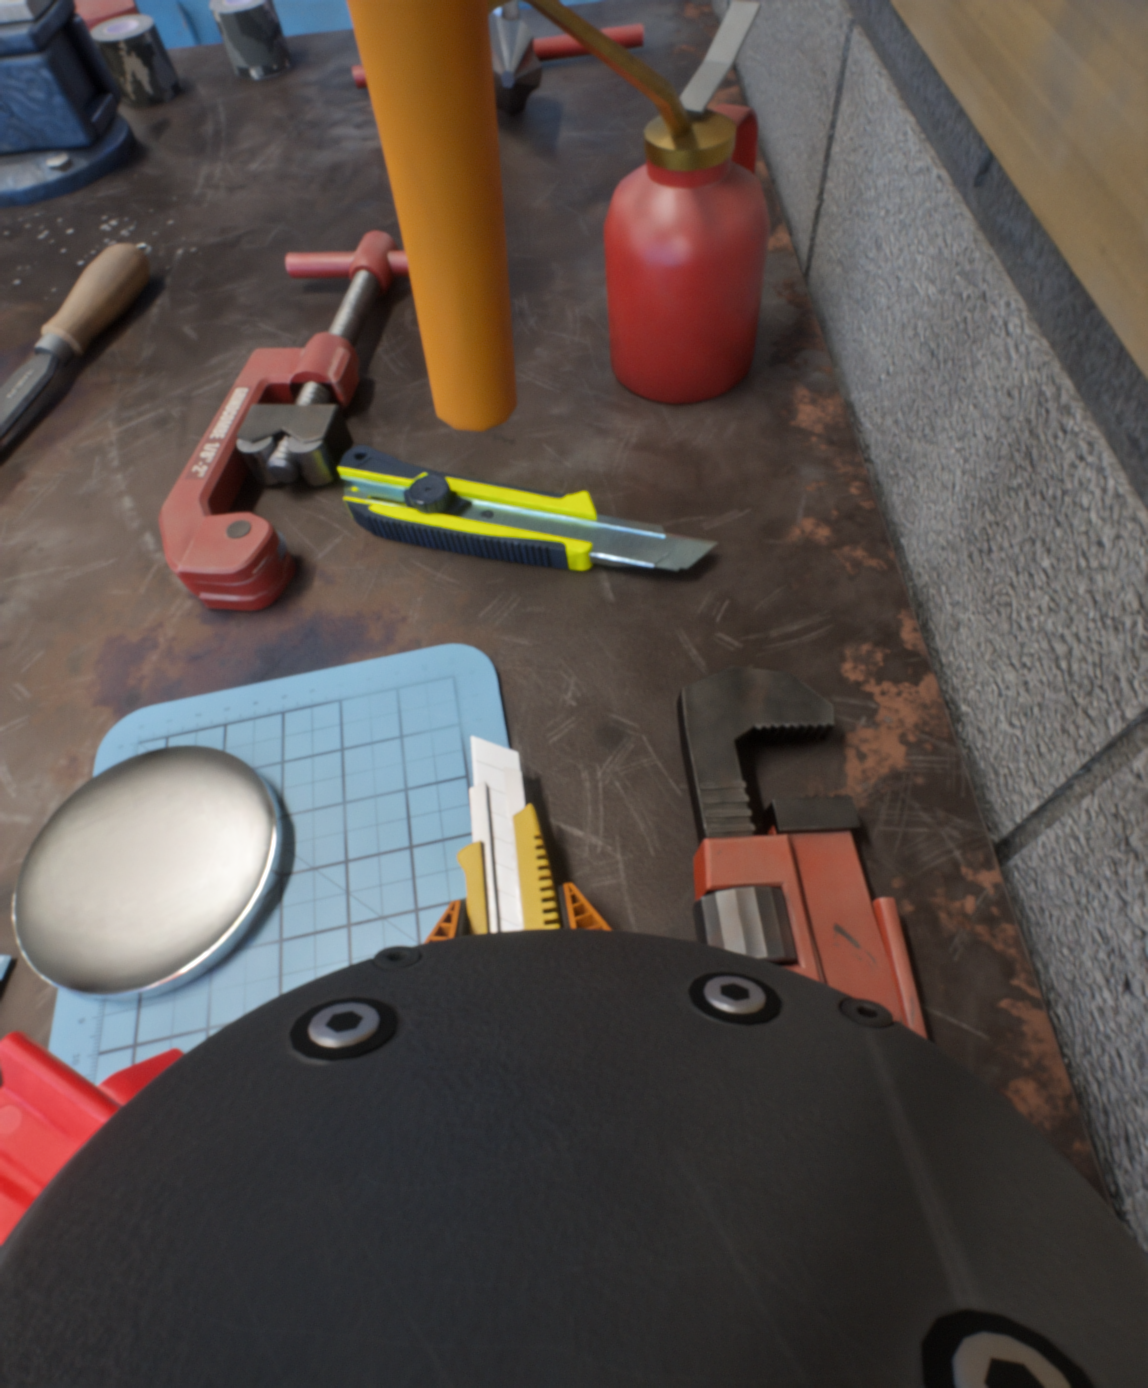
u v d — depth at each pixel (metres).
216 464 0.383
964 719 0.307
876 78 0.353
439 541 0.369
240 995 0.265
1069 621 0.232
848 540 0.359
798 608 0.340
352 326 0.449
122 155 0.634
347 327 0.447
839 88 0.407
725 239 0.349
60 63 0.584
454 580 0.364
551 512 0.368
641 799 0.297
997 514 0.270
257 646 0.352
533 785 0.304
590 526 0.363
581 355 0.450
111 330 0.502
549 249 0.514
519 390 0.437
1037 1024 0.245
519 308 0.480
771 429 0.404
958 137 0.278
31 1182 0.184
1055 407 0.231
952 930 0.262
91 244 0.566
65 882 0.281
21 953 0.283
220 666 0.347
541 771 0.307
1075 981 0.238
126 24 0.674
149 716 0.331
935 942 0.261
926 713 0.308
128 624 0.365
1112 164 0.171
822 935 0.249
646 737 0.311
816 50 0.437
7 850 0.306
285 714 0.326
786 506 0.373
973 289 0.276
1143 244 0.163
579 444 0.409
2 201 0.604
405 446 0.418
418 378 0.450
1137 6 0.160
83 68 0.611
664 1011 0.056
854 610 0.337
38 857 0.287
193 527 0.359
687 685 0.323
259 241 0.549
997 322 0.261
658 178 0.346
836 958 0.245
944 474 0.310
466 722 0.317
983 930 0.262
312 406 0.398
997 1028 0.245
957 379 0.293
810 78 0.451
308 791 0.305
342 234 0.546
